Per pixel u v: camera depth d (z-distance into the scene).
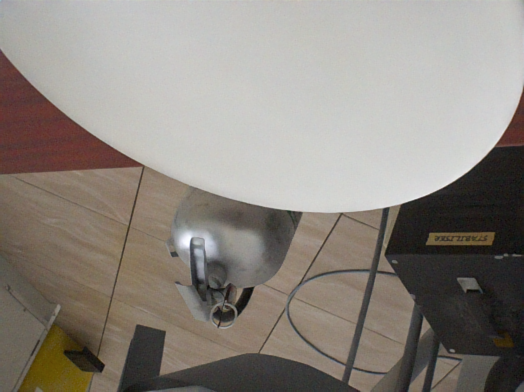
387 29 0.148
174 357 2.990
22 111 0.402
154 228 2.439
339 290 2.376
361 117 0.165
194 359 2.953
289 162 0.181
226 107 0.174
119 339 3.021
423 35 0.148
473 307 1.308
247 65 0.163
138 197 2.353
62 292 2.898
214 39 0.161
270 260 1.576
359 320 1.553
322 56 0.156
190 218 1.568
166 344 2.937
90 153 0.410
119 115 0.188
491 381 1.679
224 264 1.578
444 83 0.154
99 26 0.168
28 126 0.410
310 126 0.170
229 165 0.188
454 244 1.276
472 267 1.271
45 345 3.047
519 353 1.393
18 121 0.409
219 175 0.193
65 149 0.414
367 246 2.193
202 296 1.566
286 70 0.161
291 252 2.316
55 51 0.179
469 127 0.161
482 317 1.318
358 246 2.205
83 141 0.405
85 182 2.380
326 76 0.159
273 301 2.524
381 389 1.452
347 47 0.153
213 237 1.552
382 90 0.158
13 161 0.435
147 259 2.573
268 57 0.160
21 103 0.398
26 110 0.401
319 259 2.299
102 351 3.136
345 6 0.147
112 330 2.987
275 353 2.746
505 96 0.156
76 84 0.185
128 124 0.189
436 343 1.479
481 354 1.429
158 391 0.115
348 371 1.503
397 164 0.173
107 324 2.966
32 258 2.791
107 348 3.105
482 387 1.820
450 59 0.150
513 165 1.314
